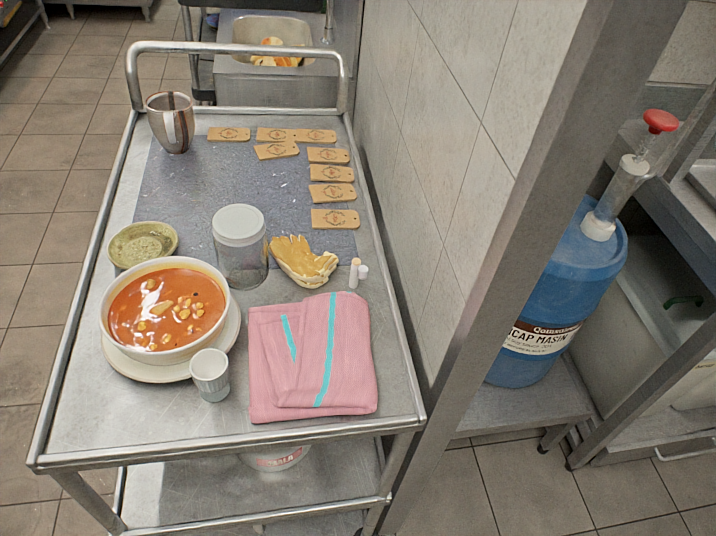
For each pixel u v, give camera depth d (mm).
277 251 804
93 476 1343
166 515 835
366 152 1227
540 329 1150
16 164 2193
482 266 576
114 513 755
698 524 1461
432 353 781
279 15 1517
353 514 1181
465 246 626
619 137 1222
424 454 927
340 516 1174
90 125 2467
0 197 2037
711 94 880
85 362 659
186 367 658
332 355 685
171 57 3069
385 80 997
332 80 1286
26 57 2861
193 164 981
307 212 925
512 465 1522
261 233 704
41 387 1497
